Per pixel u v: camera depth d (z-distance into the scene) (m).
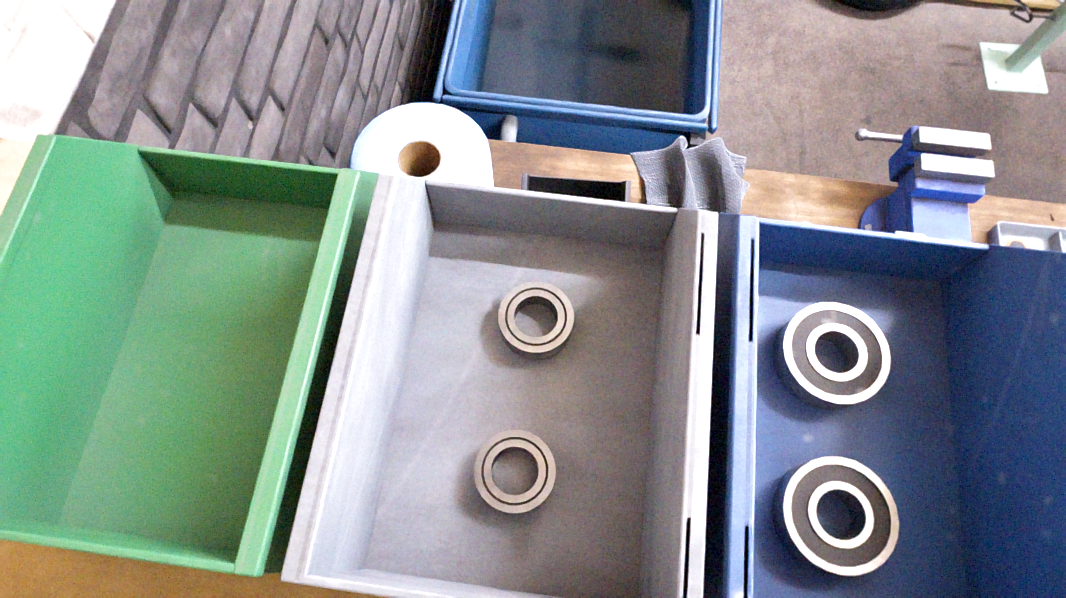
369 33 1.162
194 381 0.306
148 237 0.322
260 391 0.304
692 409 0.219
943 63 2.290
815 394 0.288
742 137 2.189
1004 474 0.261
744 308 0.231
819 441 0.295
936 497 0.287
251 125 0.787
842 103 2.234
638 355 0.309
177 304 0.319
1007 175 2.137
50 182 0.257
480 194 0.301
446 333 0.313
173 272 0.324
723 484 0.233
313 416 0.245
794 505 0.273
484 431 0.297
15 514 0.261
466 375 0.306
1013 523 0.252
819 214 1.080
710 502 0.247
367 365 0.243
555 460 0.293
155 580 0.280
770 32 2.338
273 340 0.312
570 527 0.283
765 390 0.303
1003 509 0.259
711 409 0.263
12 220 0.243
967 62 2.291
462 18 1.299
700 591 0.200
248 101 0.768
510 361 0.308
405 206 0.270
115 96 0.553
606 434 0.297
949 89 2.252
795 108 2.228
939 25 2.346
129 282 0.312
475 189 0.298
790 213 1.081
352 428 0.234
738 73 2.278
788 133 2.194
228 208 0.336
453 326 0.314
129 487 0.289
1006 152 2.167
